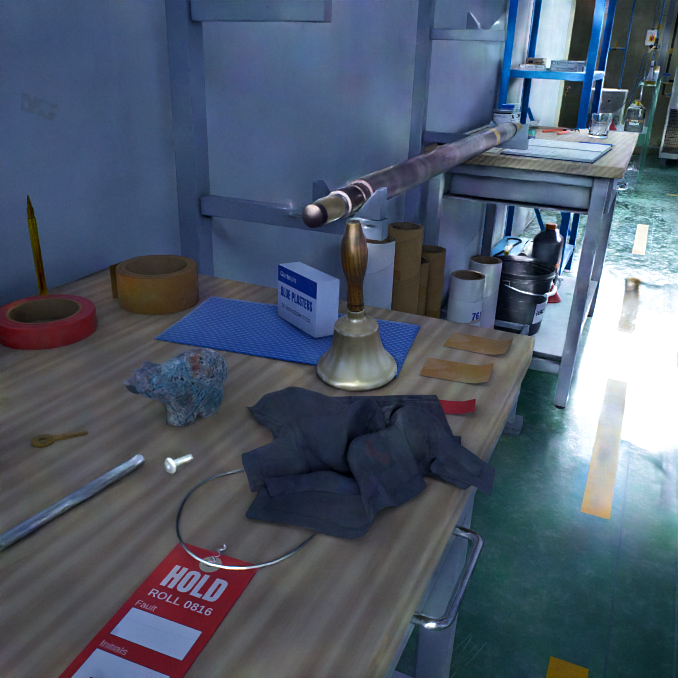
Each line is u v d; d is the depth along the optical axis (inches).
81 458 20.97
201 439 22.19
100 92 37.80
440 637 36.53
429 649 37.22
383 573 16.74
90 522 18.19
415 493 19.48
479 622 59.36
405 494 19.39
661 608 61.32
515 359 28.67
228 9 37.04
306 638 14.82
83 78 36.48
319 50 60.32
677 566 66.49
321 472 18.95
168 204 45.28
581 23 339.45
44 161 35.22
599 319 128.64
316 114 62.25
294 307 30.59
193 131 40.60
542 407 95.96
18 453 21.11
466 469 20.79
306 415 22.93
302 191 62.74
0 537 16.95
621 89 342.60
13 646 14.35
